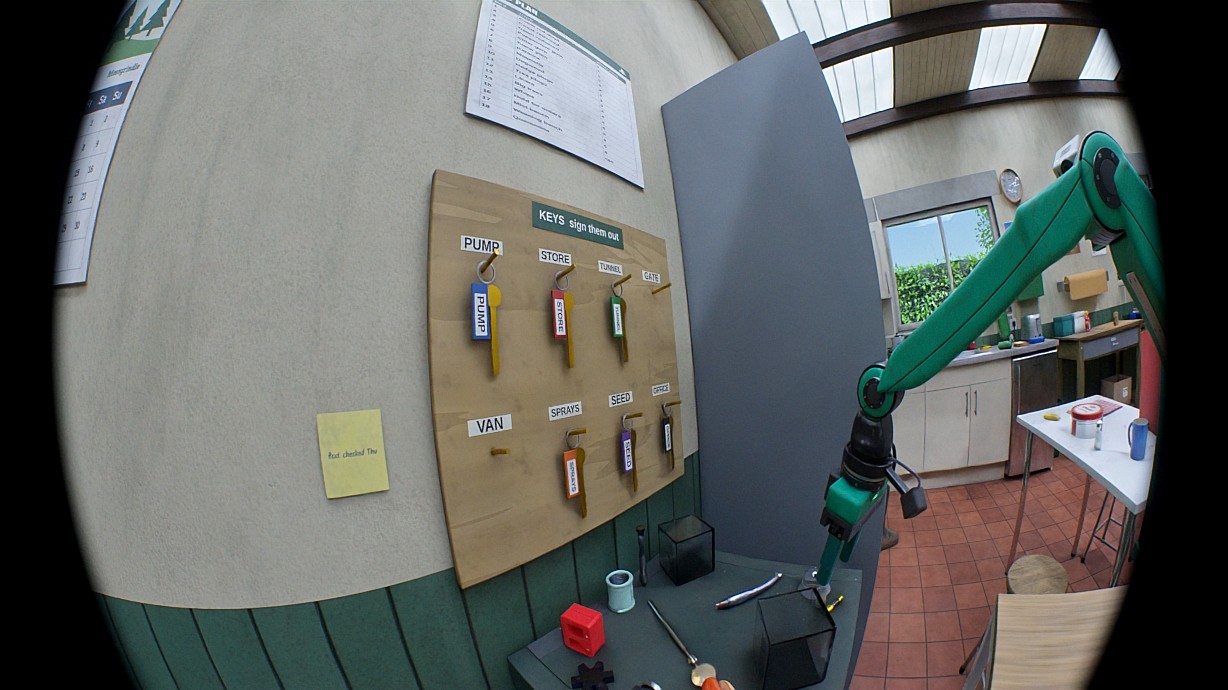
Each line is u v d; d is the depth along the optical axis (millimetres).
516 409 397
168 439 85
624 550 537
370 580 244
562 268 475
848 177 484
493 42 418
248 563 139
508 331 400
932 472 1626
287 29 171
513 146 449
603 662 326
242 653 91
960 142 1525
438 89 356
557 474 431
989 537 776
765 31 1640
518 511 379
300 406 221
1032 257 92
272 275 204
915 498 210
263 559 155
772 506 610
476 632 323
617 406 532
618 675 302
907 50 1306
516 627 365
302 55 199
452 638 297
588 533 483
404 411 310
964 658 374
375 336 293
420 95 336
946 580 795
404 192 325
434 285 332
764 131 606
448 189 350
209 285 141
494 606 350
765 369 634
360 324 281
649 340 613
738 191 664
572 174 536
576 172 544
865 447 279
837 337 522
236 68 126
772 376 622
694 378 767
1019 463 921
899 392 254
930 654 525
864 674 663
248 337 180
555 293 442
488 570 335
